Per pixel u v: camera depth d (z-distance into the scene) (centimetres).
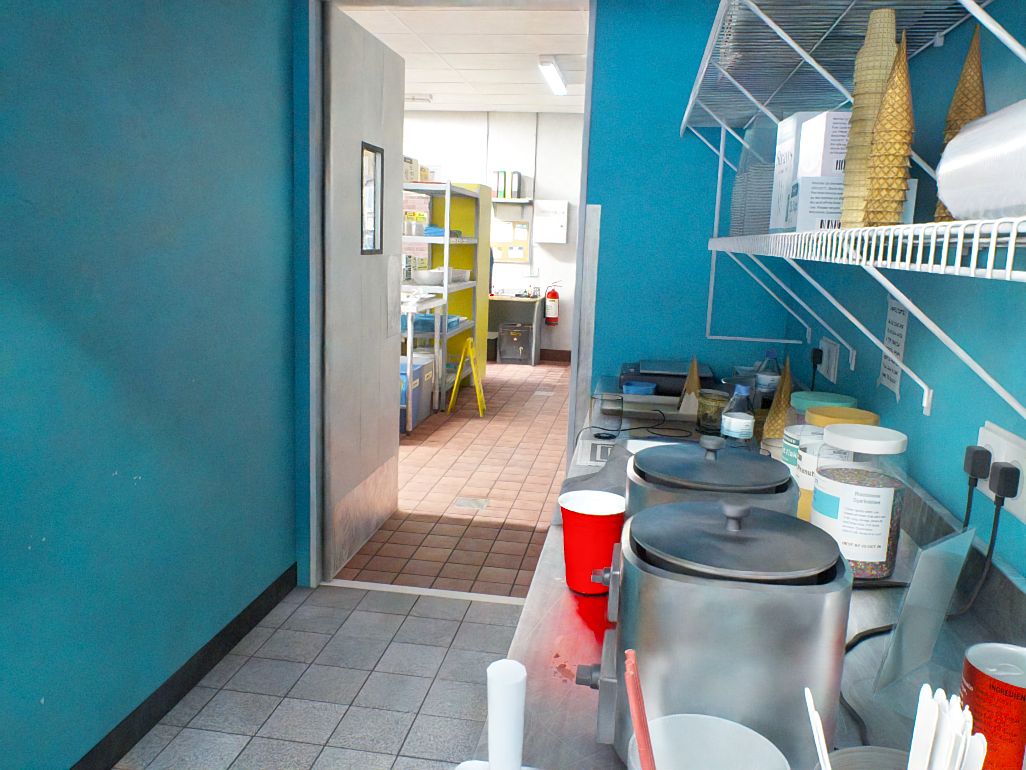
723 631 67.5
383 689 257.4
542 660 94.7
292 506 321.7
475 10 518.3
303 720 239.5
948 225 54.9
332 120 304.0
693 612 67.7
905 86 96.6
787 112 237.8
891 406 163.4
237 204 263.1
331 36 298.5
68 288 188.0
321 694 253.3
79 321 192.4
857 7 133.7
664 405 245.3
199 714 240.5
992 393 117.7
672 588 68.1
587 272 292.9
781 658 67.2
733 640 67.4
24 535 179.2
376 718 241.9
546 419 652.1
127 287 209.5
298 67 297.0
